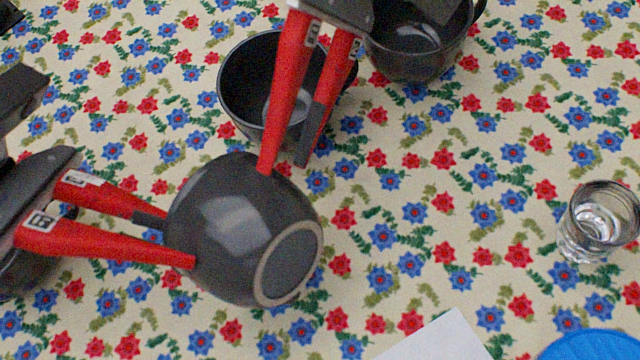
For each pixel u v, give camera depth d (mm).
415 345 509
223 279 410
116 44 698
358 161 594
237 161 446
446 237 548
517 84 612
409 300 527
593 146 571
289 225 411
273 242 404
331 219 570
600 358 355
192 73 667
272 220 407
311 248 447
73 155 470
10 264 497
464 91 615
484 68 625
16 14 733
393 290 532
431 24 641
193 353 528
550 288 517
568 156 570
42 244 382
